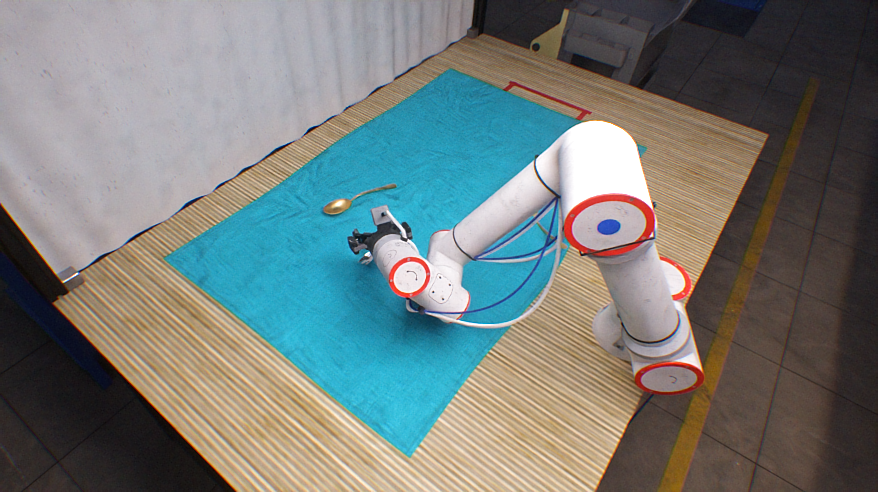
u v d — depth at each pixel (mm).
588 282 1272
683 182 1559
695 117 1816
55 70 993
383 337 1141
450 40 2141
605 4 2211
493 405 1039
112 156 1170
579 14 2000
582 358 1121
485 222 938
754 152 1680
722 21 4448
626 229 674
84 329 1130
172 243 1316
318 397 1038
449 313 944
